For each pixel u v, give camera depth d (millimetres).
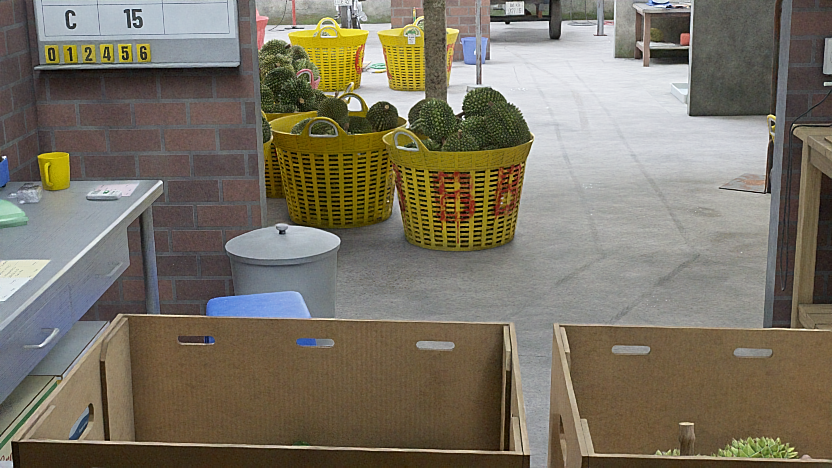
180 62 4009
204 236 4180
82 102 4069
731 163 7158
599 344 1674
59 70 4043
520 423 1350
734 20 8559
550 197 6417
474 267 5202
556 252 5401
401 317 4586
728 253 5333
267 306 3343
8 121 3827
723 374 1679
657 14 11311
